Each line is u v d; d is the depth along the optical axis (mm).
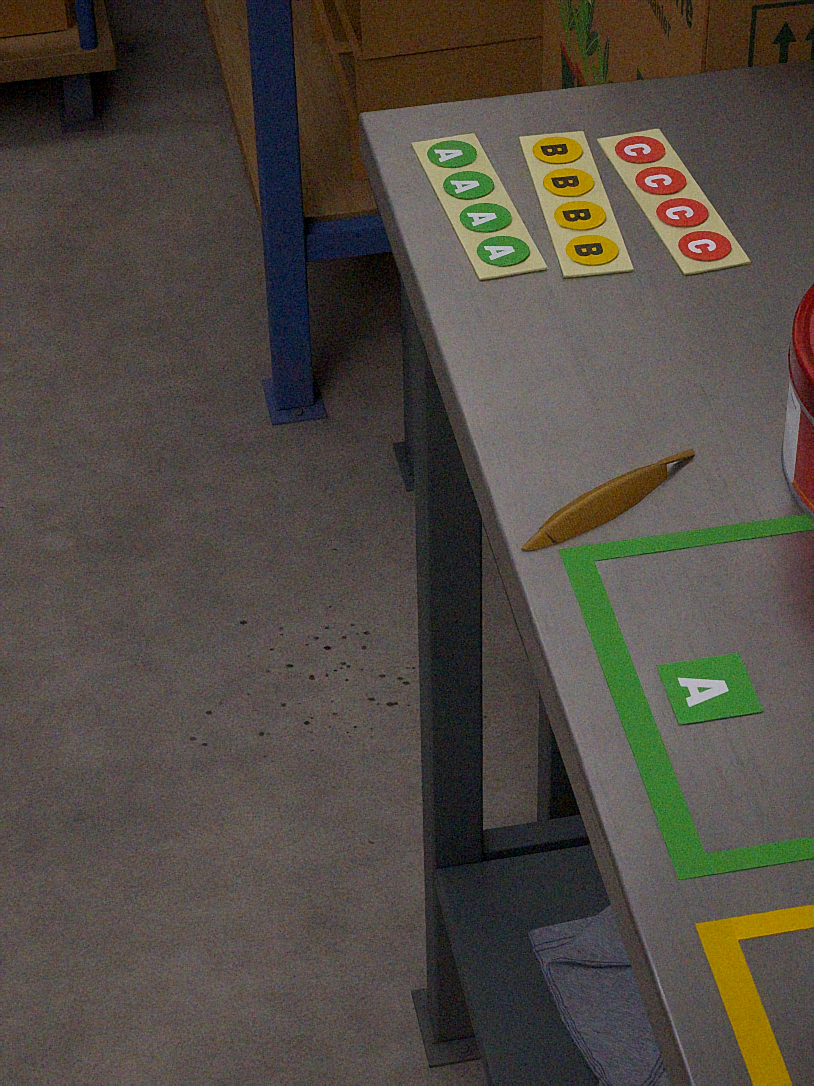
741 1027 1003
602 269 1407
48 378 2763
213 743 2327
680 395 1320
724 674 1158
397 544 2537
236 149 3116
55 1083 2035
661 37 1837
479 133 1523
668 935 1041
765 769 1112
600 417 1307
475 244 1429
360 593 2481
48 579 2507
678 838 1081
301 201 2537
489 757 2306
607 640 1177
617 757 1120
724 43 1736
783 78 1566
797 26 1739
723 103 1544
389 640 2429
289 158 2501
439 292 1397
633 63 1931
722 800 1098
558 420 1306
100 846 2232
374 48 2538
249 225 2985
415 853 2217
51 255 2946
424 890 2184
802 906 1051
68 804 2272
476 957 1843
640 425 1302
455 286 1401
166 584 2498
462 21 2541
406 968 2118
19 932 2158
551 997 1813
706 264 1408
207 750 2320
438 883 1905
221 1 2953
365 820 2249
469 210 1453
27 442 2677
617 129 1524
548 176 1479
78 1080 2037
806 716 1137
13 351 2802
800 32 1742
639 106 1543
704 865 1069
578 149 1501
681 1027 1004
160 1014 2087
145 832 2243
